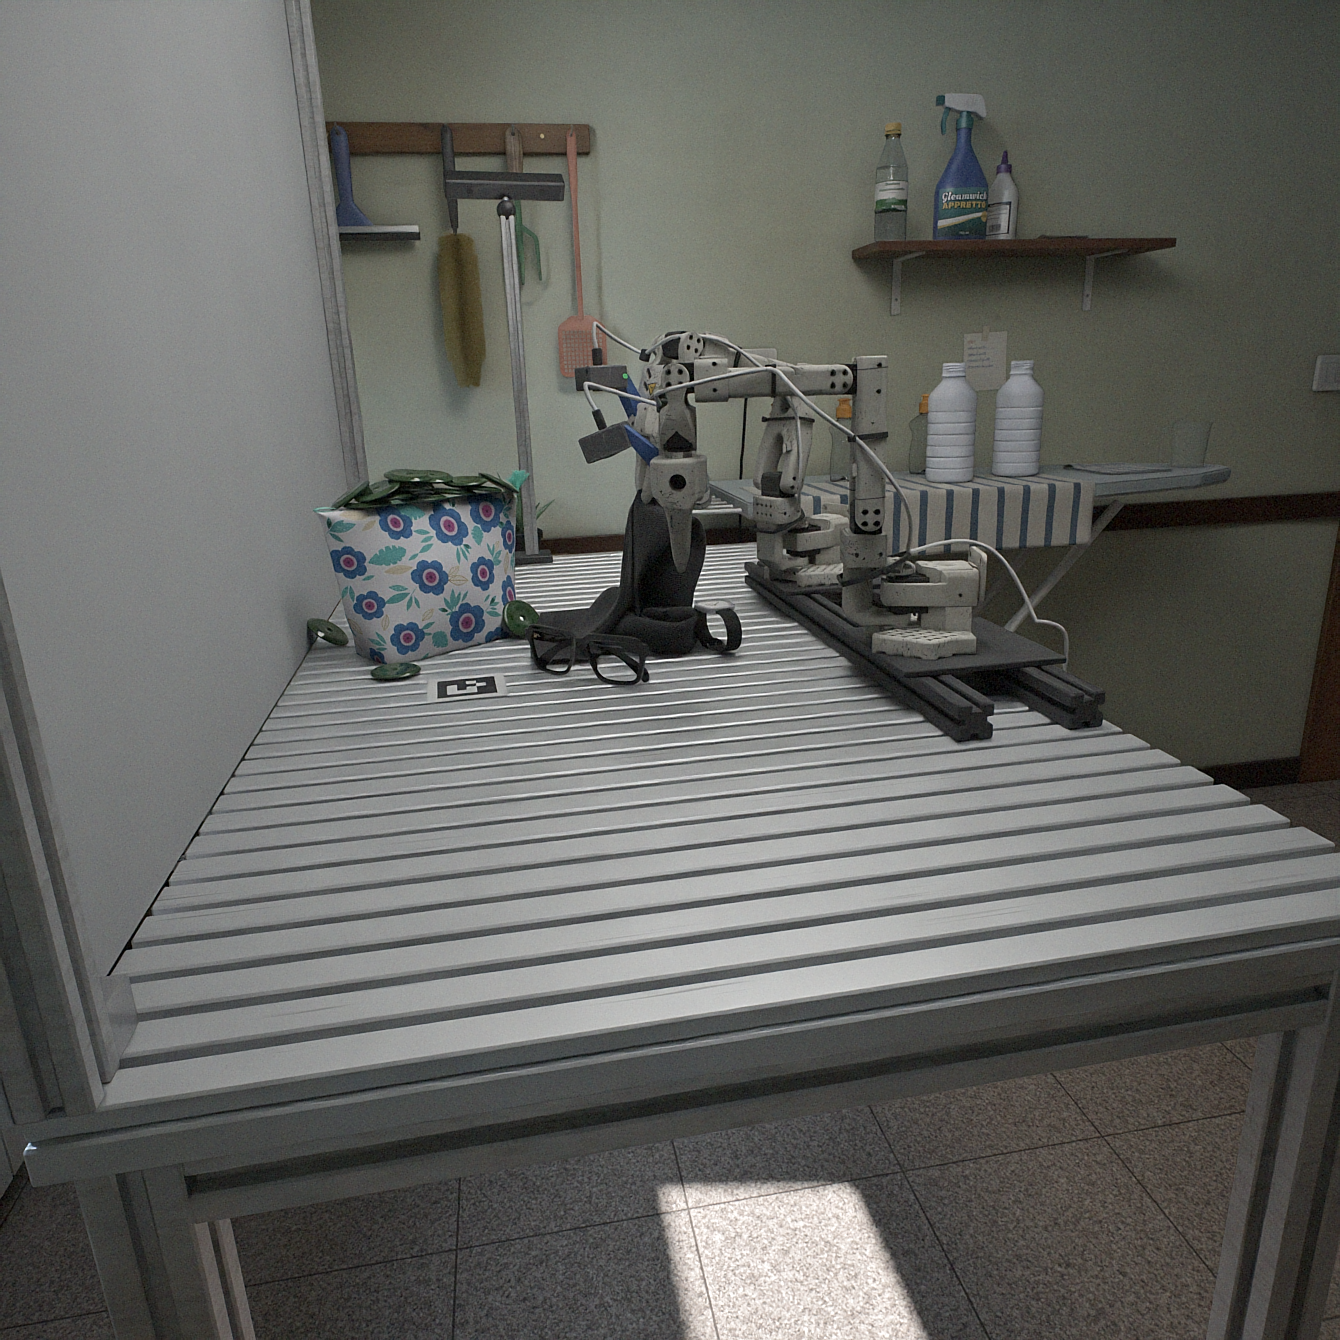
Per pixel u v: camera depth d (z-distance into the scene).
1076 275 2.080
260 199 1.009
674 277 1.936
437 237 1.839
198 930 0.514
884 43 1.882
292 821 0.641
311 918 0.523
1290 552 2.372
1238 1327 0.620
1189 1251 1.230
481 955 0.483
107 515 0.527
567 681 0.916
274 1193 0.422
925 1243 1.253
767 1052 0.440
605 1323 1.161
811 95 1.885
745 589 1.284
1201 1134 1.415
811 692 0.872
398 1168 0.431
